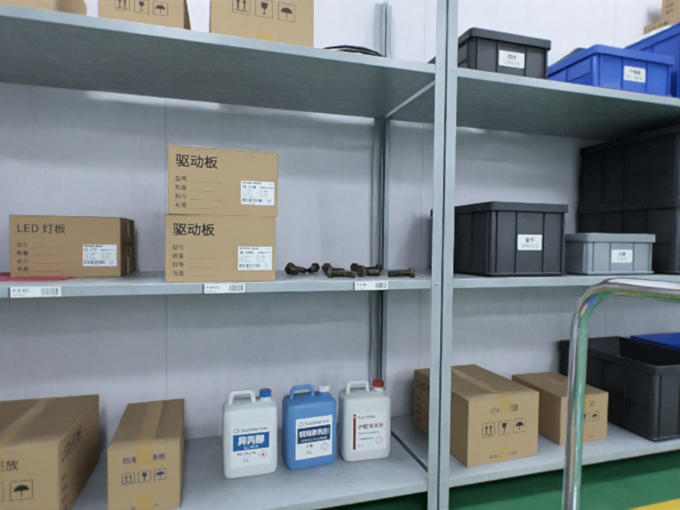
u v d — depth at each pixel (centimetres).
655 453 201.6
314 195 198.4
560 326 240.1
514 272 166.1
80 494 143.4
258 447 155.5
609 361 206.5
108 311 176.1
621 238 179.3
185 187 129.7
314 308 200.3
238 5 136.2
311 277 154.6
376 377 207.8
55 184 169.3
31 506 123.2
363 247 206.0
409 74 149.1
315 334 200.9
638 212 202.3
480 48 158.6
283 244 195.2
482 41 158.7
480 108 185.7
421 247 214.5
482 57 159.0
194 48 130.8
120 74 152.0
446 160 149.8
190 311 185.0
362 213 205.2
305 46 135.1
